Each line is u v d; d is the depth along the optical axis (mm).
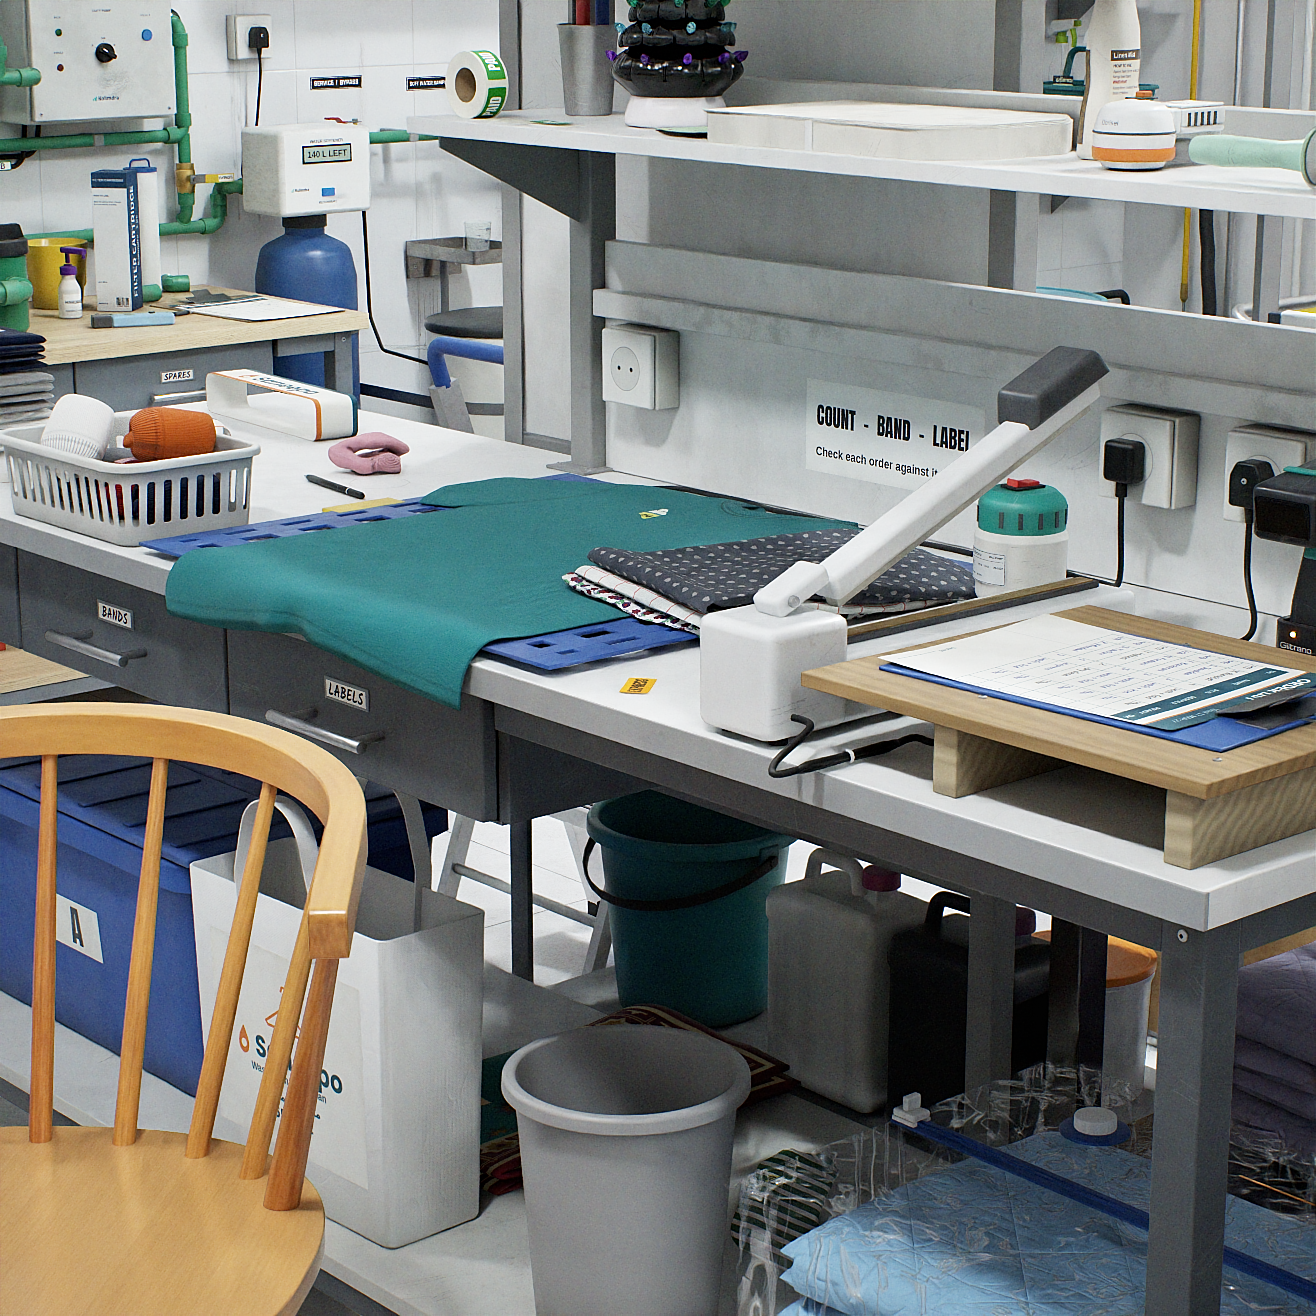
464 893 4612
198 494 3041
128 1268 2228
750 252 3274
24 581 3193
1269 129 2595
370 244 6144
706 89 2993
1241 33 7284
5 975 3648
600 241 3343
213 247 5889
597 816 3749
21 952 3595
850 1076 3467
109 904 3381
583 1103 2855
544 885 4650
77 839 3366
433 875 4698
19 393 3511
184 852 3210
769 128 2764
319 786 2393
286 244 5779
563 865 4747
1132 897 2000
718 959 3698
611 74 3033
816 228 3188
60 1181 2414
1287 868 2010
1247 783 1986
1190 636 2350
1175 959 2021
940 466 2999
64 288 5373
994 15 2944
